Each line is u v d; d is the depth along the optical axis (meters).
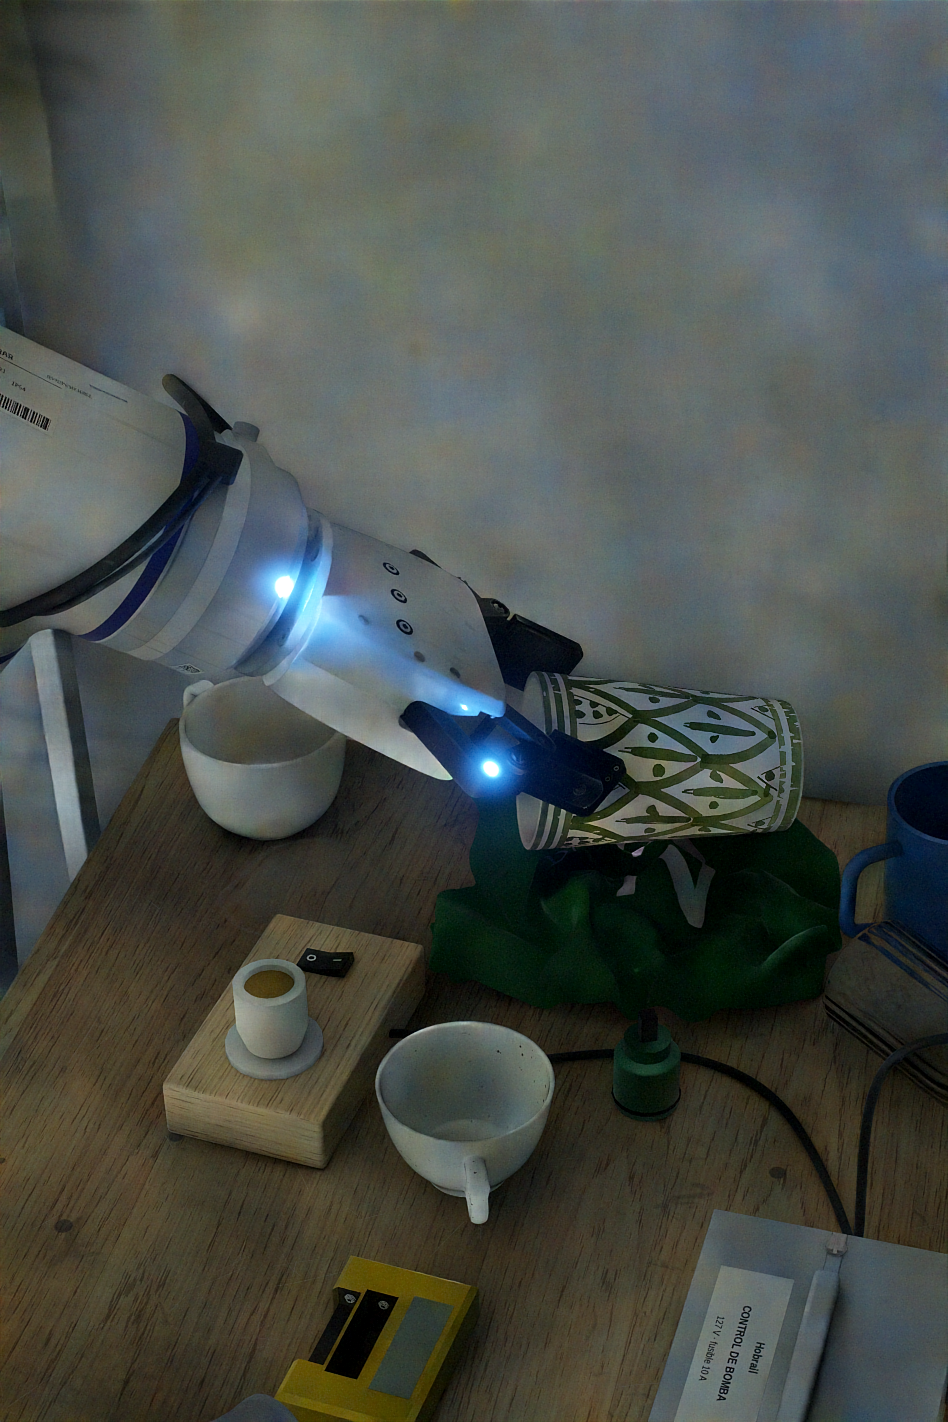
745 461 1.487
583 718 1.129
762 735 1.150
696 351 1.456
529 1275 1.259
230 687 1.573
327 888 1.516
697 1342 1.140
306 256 1.482
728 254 1.418
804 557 1.513
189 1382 1.206
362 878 1.523
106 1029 1.416
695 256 1.423
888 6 1.319
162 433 1.006
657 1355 1.214
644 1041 1.331
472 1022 1.323
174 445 1.007
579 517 1.535
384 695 1.057
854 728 1.572
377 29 1.394
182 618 1.016
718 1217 1.203
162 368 1.548
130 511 0.989
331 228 1.468
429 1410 1.182
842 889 1.406
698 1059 1.379
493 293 1.466
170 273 1.510
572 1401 1.192
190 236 1.493
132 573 0.997
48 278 1.532
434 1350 1.191
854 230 1.392
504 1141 1.256
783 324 1.433
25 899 1.821
